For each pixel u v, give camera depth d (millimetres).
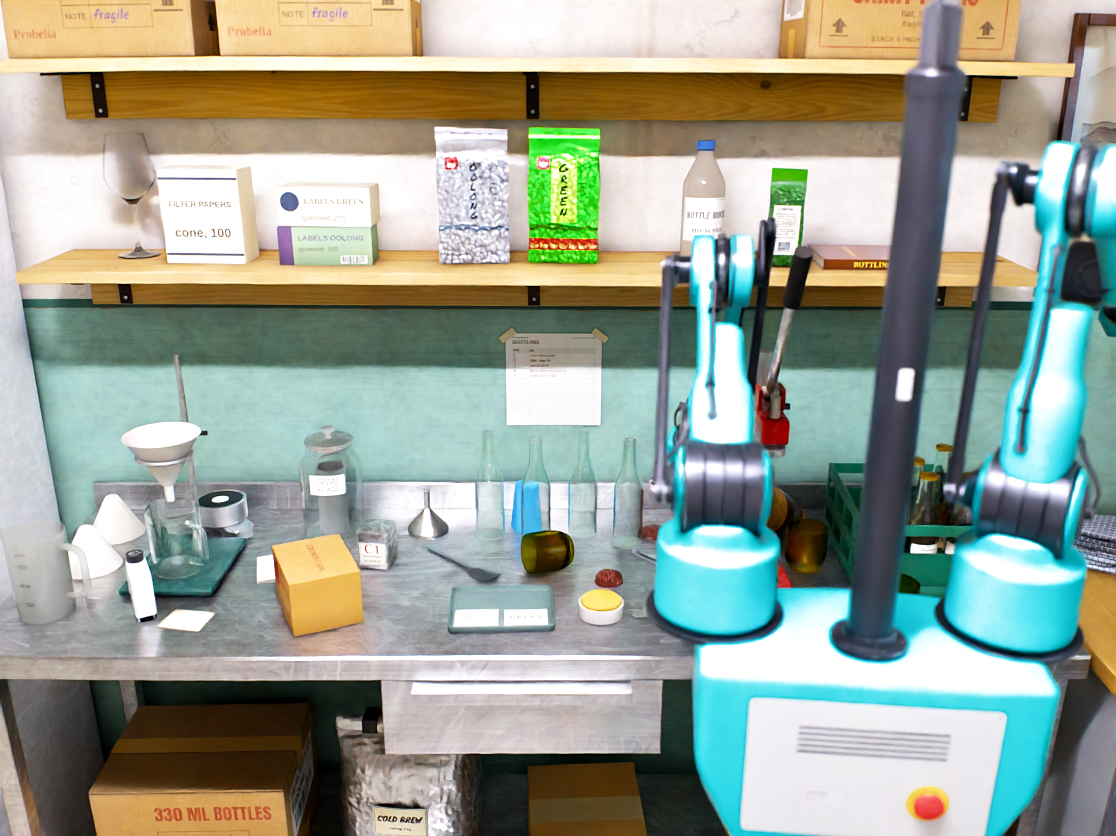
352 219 1855
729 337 1312
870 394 2159
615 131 1973
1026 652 1180
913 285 1041
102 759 2422
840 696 1149
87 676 1679
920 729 1151
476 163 1859
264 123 1963
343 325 2098
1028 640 1173
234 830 2025
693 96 1937
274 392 2146
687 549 1205
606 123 1968
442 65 1704
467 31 1910
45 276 1819
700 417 1240
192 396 2148
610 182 2006
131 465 2199
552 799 2178
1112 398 2166
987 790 1170
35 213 2017
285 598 1752
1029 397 1126
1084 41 1903
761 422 1741
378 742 2096
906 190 1019
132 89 1924
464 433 2181
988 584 1177
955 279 1834
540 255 1910
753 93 1937
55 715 2191
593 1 1894
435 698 1666
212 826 2019
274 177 1998
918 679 1141
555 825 2104
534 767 2276
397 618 1785
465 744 1737
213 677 1681
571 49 1922
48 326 2094
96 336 2102
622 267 1884
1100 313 1527
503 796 2364
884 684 1141
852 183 2011
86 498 2225
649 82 1928
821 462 2210
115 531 2056
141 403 2152
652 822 2286
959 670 1154
